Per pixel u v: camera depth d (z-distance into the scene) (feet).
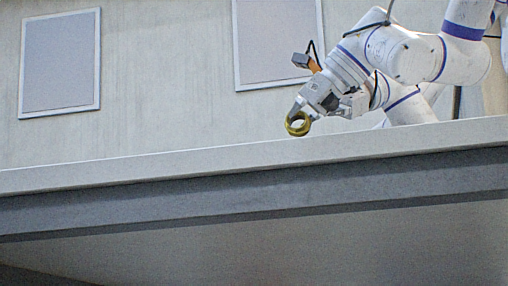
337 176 2.396
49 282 4.773
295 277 5.702
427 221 3.564
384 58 4.821
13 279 4.358
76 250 3.917
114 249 3.947
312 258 4.678
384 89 5.711
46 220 2.589
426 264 5.263
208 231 3.553
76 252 3.983
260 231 3.622
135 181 2.533
